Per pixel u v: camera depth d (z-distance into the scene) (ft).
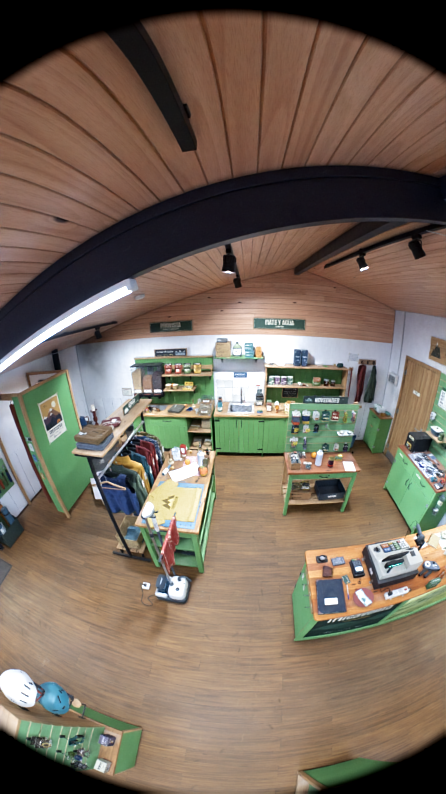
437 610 4.448
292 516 10.590
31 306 2.575
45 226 1.459
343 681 3.365
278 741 1.670
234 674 4.213
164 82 0.370
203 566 7.975
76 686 2.734
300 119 0.906
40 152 0.570
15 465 9.582
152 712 2.627
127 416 8.537
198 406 15.177
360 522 9.685
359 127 0.884
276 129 1.062
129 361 15.345
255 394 15.578
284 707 2.914
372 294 11.497
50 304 2.564
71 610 5.540
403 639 4.036
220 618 6.191
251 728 2.274
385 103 0.445
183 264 5.457
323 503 10.295
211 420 14.663
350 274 9.487
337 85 0.415
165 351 14.737
